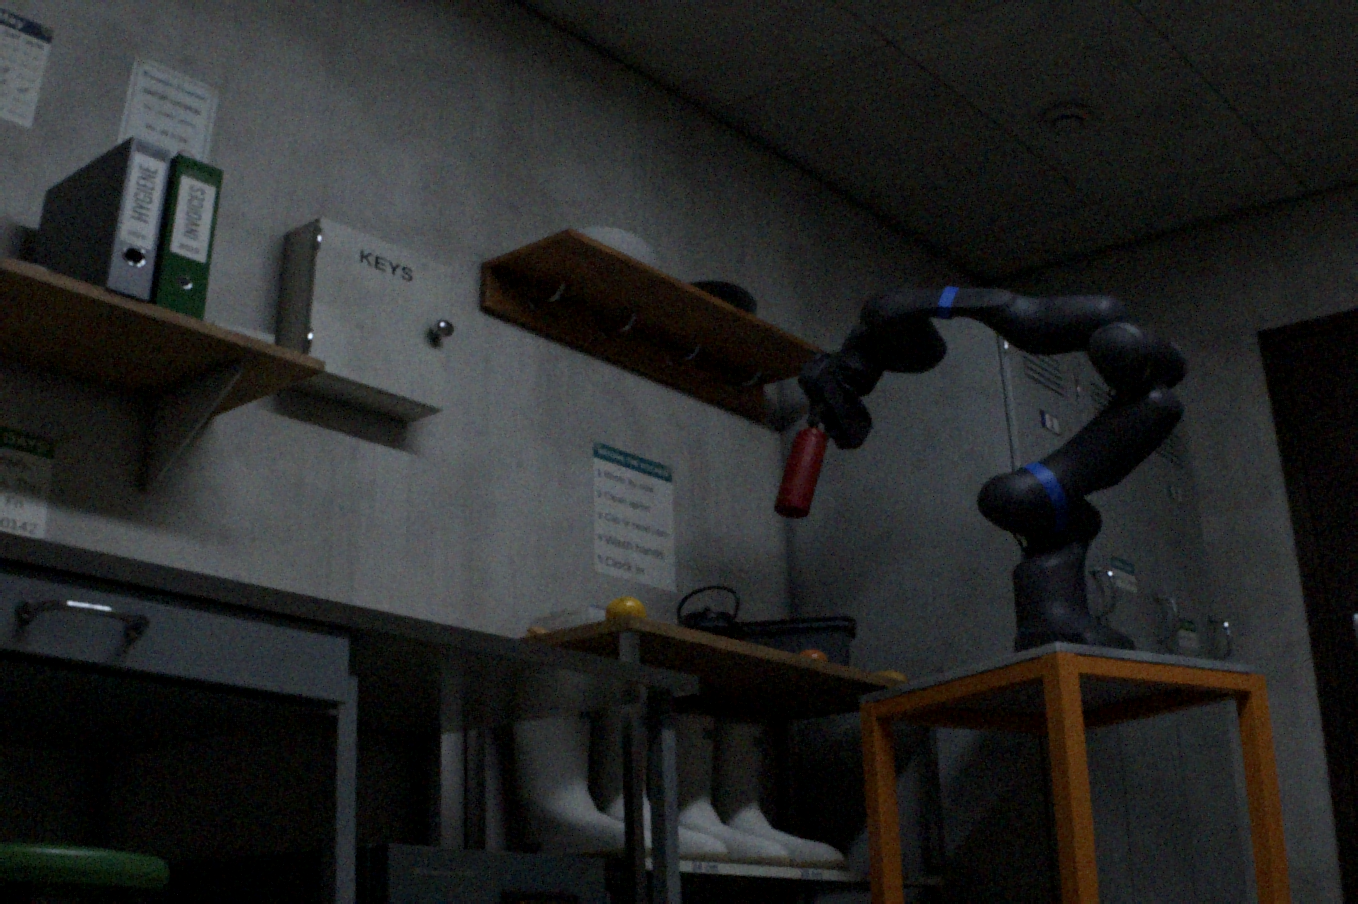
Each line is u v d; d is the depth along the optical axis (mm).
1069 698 2132
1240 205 3776
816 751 3050
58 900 1807
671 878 1976
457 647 1727
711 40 3034
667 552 2885
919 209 3797
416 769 2308
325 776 1611
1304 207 3719
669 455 2952
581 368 2802
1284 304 3707
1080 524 2498
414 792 2295
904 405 3096
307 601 1575
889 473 3084
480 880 1778
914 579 2999
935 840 2776
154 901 1913
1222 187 3683
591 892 1916
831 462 3173
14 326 1796
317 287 2230
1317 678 3478
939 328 3084
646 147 3108
